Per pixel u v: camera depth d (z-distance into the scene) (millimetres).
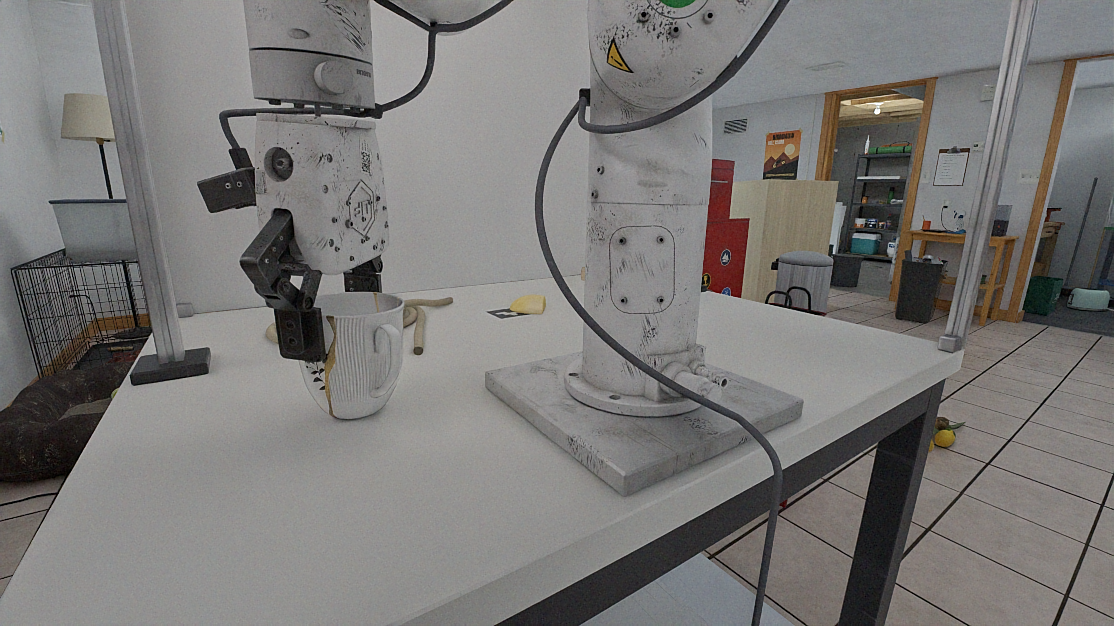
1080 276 5101
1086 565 1261
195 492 279
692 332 371
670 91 272
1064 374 2713
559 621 272
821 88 4712
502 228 930
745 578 1227
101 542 236
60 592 205
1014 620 1094
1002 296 3941
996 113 515
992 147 524
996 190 525
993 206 531
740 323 681
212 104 639
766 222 3433
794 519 1456
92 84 2927
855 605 683
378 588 215
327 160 299
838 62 3748
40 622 190
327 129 297
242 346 542
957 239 3830
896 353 560
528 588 238
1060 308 4460
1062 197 5138
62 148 2910
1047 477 1680
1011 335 3508
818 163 5048
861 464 1763
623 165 331
